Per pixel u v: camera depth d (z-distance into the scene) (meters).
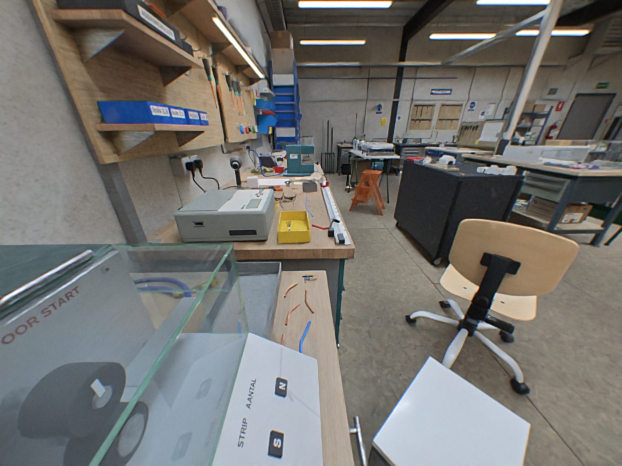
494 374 1.222
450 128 6.513
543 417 1.045
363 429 1.001
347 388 1.160
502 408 0.674
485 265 0.949
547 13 2.977
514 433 0.619
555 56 5.790
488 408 0.675
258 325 0.483
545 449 0.935
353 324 1.542
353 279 2.005
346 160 6.896
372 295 1.810
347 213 3.591
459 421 0.645
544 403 1.092
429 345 1.388
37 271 0.175
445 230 1.958
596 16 4.500
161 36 0.575
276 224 0.880
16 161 0.436
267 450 0.196
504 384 1.174
